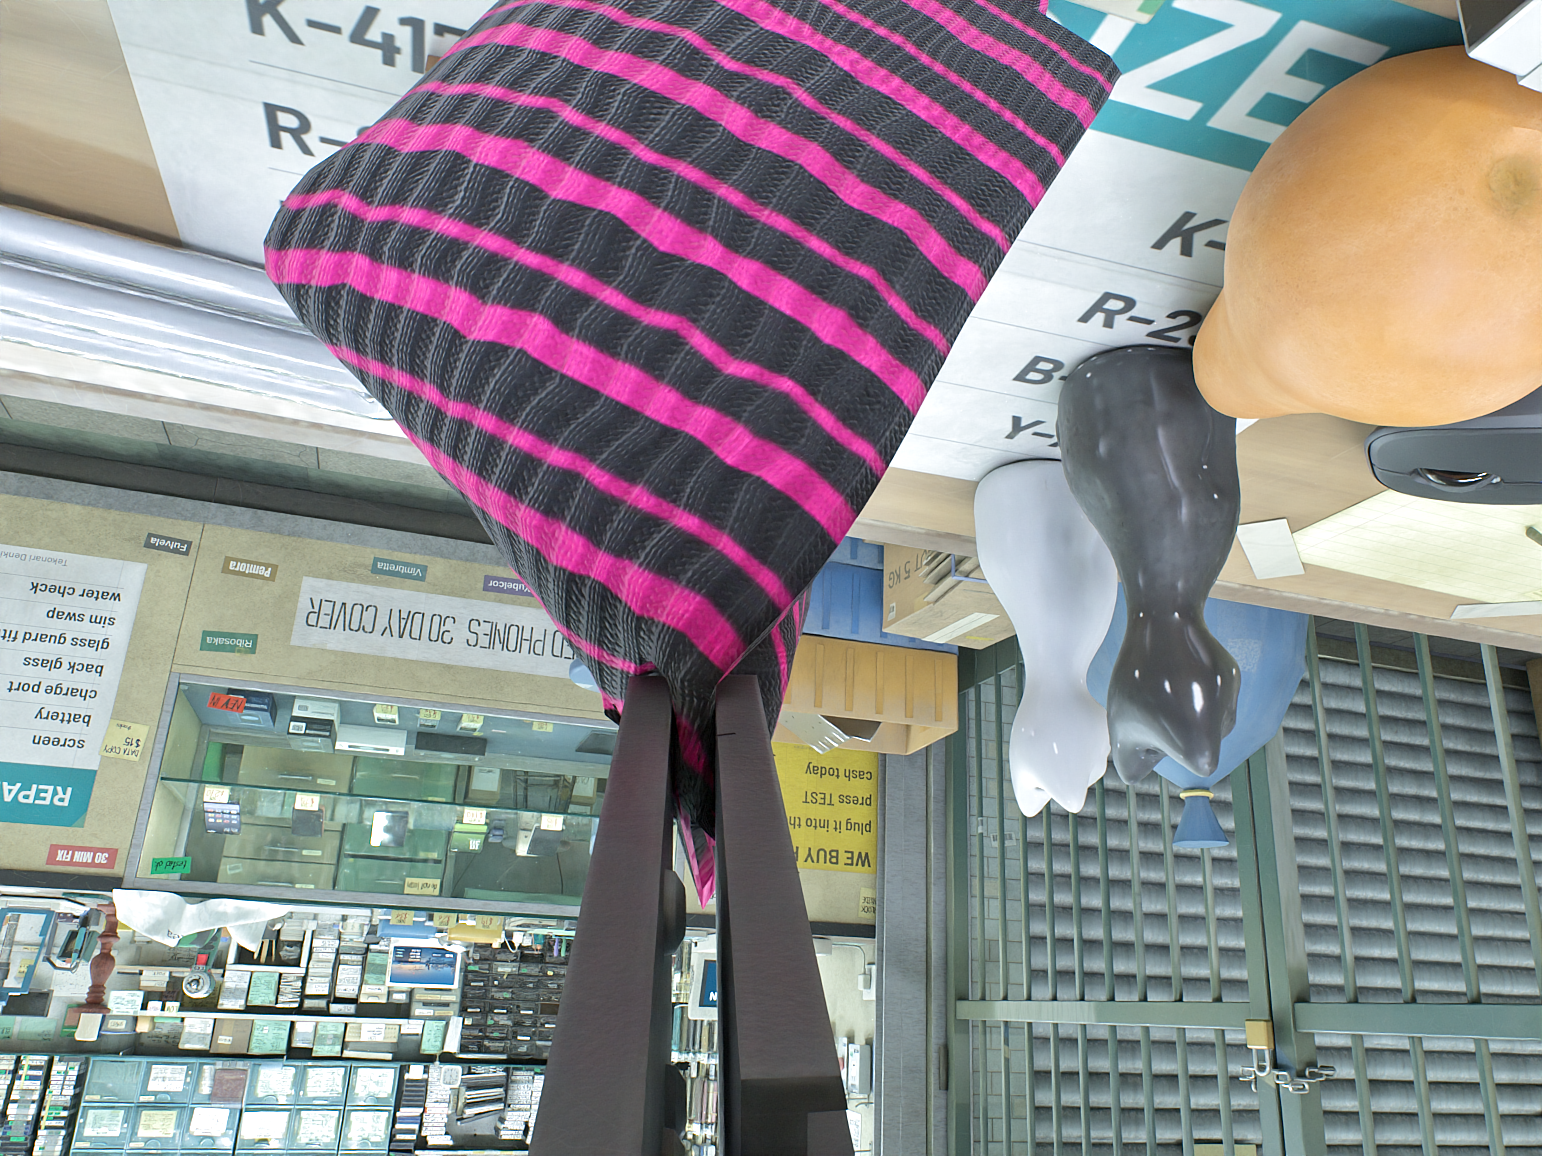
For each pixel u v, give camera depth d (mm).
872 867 2867
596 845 78
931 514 433
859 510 120
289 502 2725
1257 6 212
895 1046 2669
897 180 137
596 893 71
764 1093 52
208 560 2589
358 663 2624
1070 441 322
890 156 138
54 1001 4937
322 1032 4997
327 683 2590
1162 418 309
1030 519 377
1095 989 2890
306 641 2602
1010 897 2852
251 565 2615
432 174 134
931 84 145
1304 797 3279
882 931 2796
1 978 4825
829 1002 3306
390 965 5080
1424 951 3250
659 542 117
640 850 77
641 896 71
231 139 256
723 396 122
